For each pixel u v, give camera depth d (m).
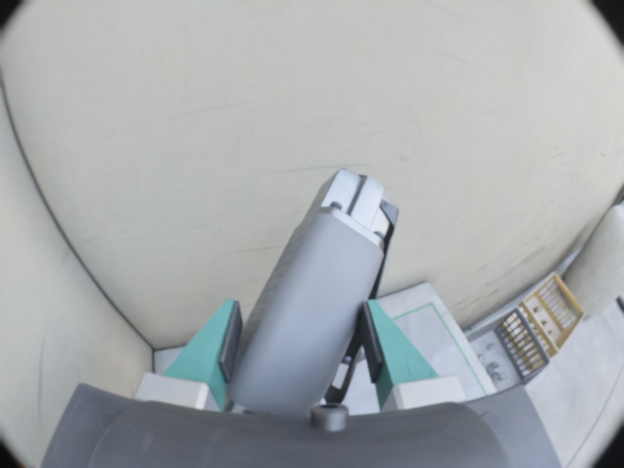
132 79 0.114
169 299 0.249
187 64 0.122
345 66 0.152
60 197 0.138
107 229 0.172
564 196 0.463
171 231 0.196
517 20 0.141
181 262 0.222
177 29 0.105
